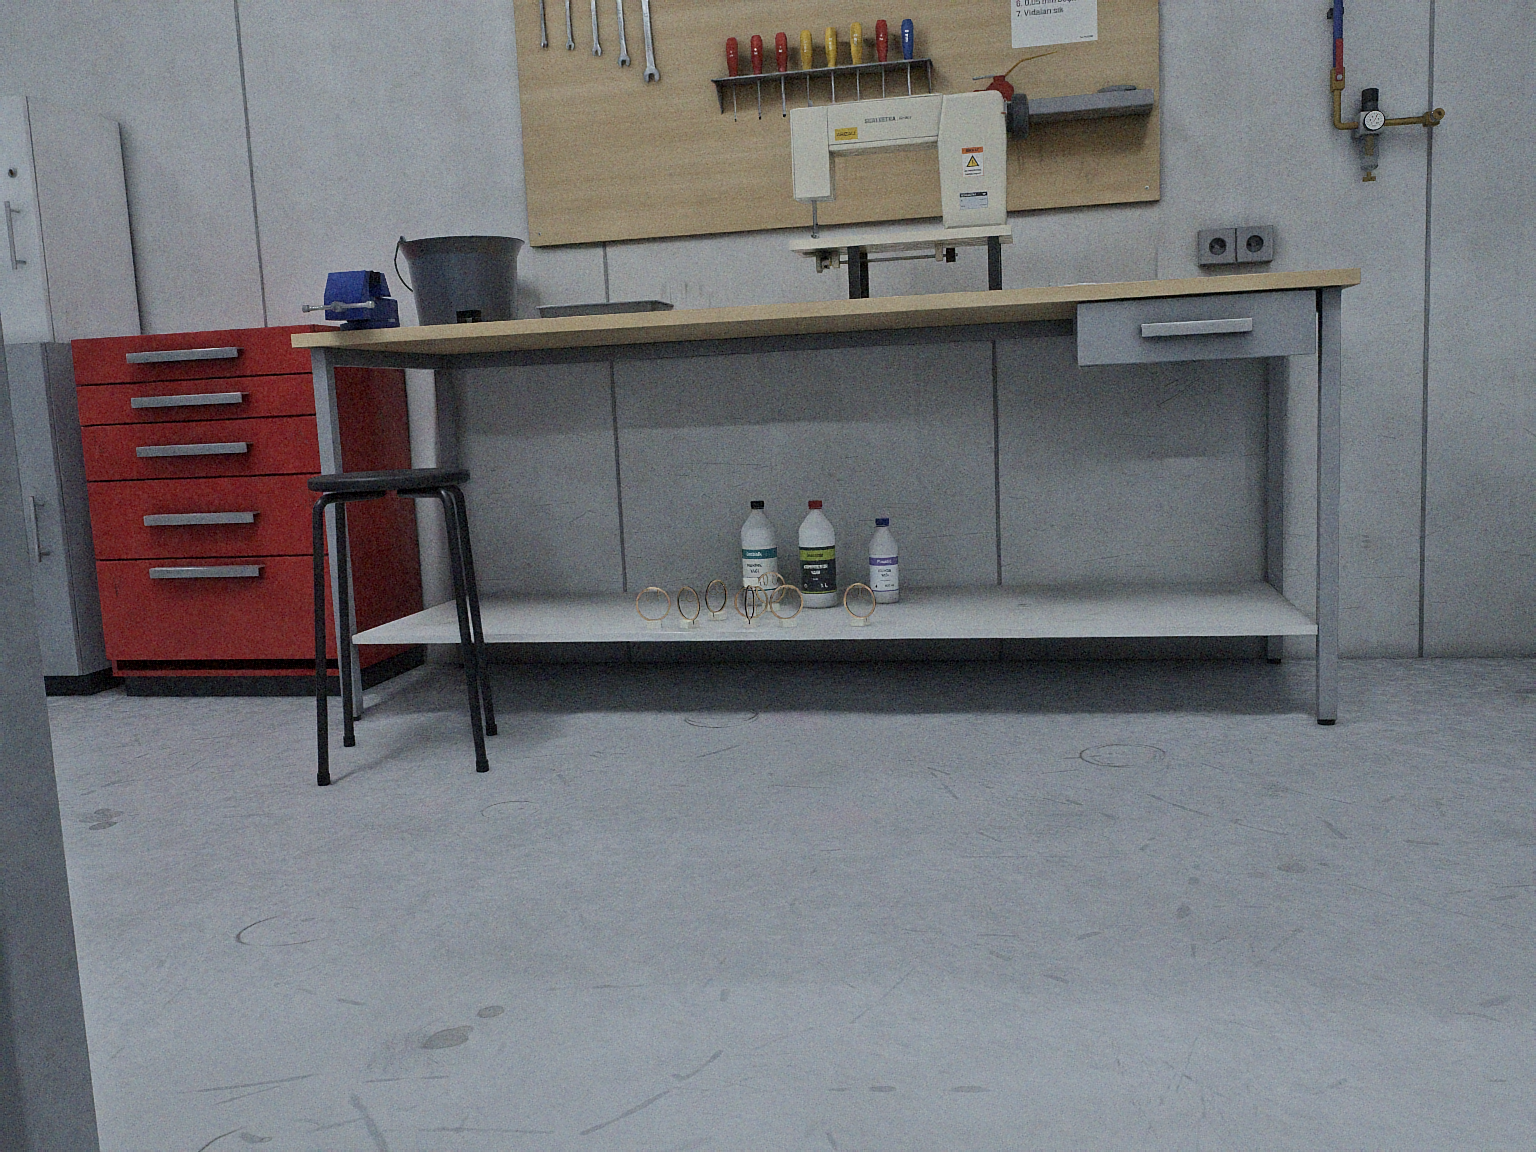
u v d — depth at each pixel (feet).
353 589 10.924
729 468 11.419
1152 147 10.332
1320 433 8.341
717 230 11.101
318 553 8.149
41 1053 1.161
